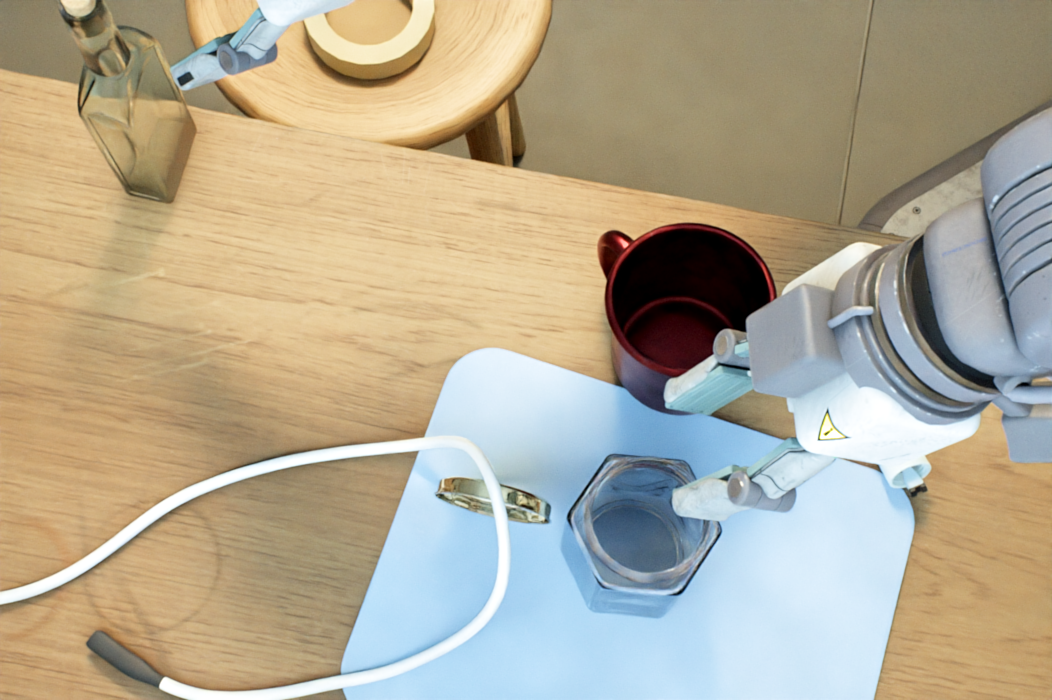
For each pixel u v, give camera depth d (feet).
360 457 2.615
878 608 2.520
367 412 2.642
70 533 2.573
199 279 2.726
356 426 2.634
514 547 2.553
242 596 2.537
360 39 3.940
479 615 2.426
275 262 2.737
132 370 2.669
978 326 1.551
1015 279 1.476
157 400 2.650
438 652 2.464
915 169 6.039
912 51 6.212
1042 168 1.454
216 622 2.523
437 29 3.948
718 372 2.018
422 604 2.521
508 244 2.748
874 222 5.035
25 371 2.669
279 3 1.980
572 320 2.699
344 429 2.632
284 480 2.602
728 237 2.463
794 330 1.692
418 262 2.736
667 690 2.475
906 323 1.610
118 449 2.621
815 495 2.582
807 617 2.514
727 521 2.567
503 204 2.774
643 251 2.491
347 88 3.889
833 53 6.212
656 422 2.625
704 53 6.216
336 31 3.948
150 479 2.604
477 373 2.655
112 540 2.547
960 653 2.506
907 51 6.212
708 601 2.523
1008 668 2.499
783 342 1.708
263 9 2.009
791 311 1.703
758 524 2.566
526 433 2.619
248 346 2.683
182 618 2.525
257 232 2.756
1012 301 1.488
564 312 2.704
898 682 2.491
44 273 2.729
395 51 3.829
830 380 1.718
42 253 2.742
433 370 2.668
